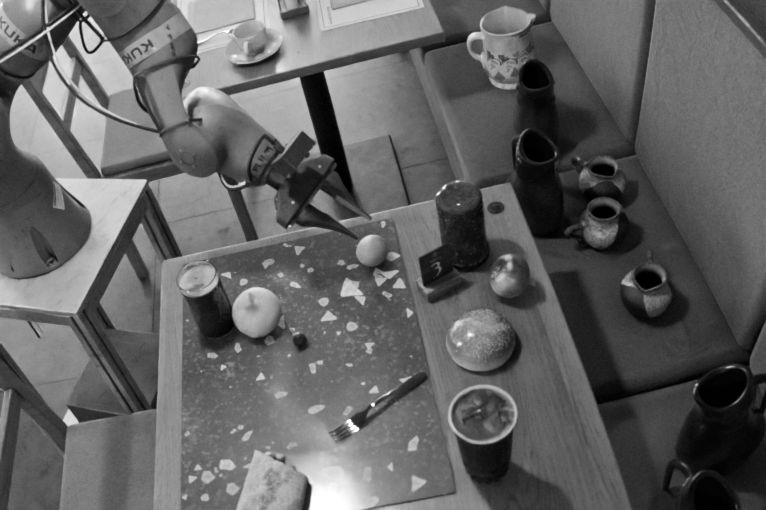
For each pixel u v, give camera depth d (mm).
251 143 1451
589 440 1132
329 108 2508
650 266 1528
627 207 1755
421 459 1202
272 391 1379
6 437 1627
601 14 1899
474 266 1419
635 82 1769
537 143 1723
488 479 1117
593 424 1147
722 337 1451
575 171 1884
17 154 1632
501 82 2157
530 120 1874
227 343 1484
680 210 1622
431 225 1533
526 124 1888
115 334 2274
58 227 1744
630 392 1470
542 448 1150
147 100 1463
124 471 1689
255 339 1470
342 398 1325
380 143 2826
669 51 1558
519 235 1447
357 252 1487
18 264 1752
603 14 1886
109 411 2088
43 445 2389
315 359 1398
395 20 2054
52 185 1745
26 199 1685
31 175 1678
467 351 1270
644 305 1501
